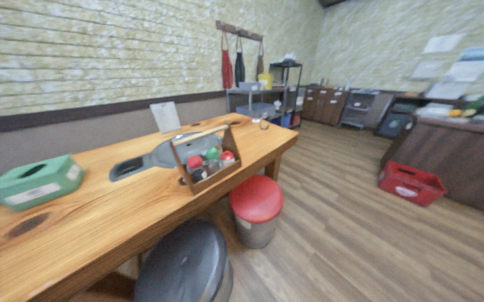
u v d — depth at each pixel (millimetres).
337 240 809
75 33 655
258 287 621
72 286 208
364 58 2278
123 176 418
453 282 593
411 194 1025
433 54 1694
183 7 948
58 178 322
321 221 932
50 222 272
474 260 665
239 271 681
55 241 238
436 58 1685
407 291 578
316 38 2641
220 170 400
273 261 722
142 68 925
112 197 343
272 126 863
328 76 2846
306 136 2345
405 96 1848
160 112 726
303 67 2690
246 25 1393
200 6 1026
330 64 2725
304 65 2703
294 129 2664
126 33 794
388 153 1441
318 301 569
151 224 284
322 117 2887
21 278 187
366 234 832
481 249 709
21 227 259
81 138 821
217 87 1458
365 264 686
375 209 998
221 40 1267
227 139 466
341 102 2484
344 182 1288
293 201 1105
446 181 1027
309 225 910
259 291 608
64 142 769
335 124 2725
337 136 2344
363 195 1130
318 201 1095
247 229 650
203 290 346
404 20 1771
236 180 474
